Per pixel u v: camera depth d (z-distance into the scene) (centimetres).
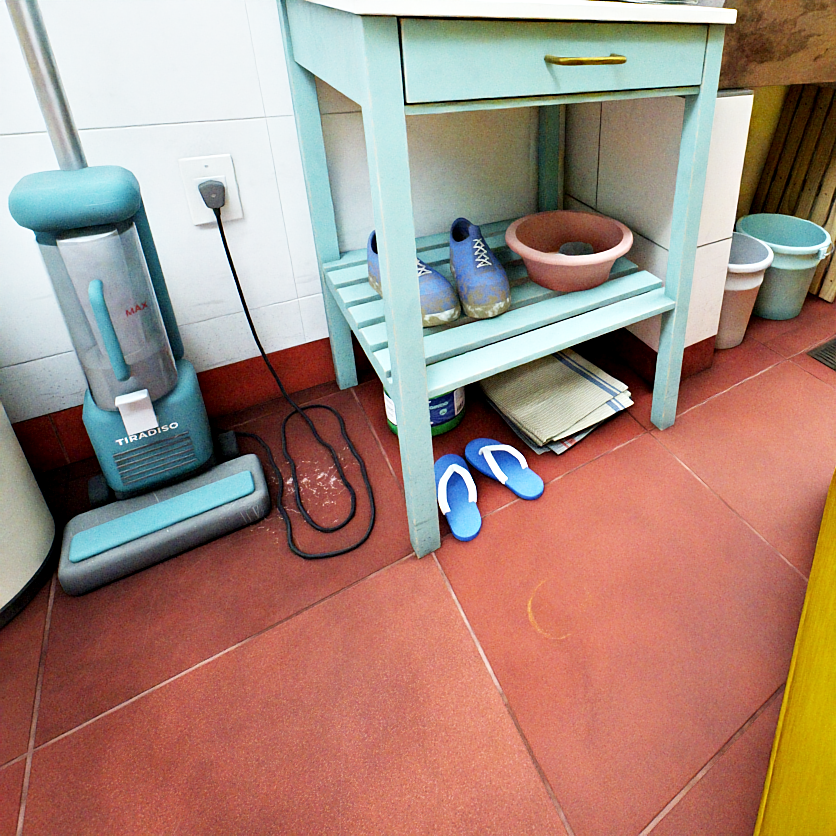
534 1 65.5
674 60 83.0
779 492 102.5
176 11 86.2
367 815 59.7
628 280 109.9
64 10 78.9
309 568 83.8
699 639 78.2
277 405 114.5
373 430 110.1
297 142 102.4
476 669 73.0
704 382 130.1
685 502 99.1
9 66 77.6
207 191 93.5
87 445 98.6
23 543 76.1
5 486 73.6
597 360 135.2
